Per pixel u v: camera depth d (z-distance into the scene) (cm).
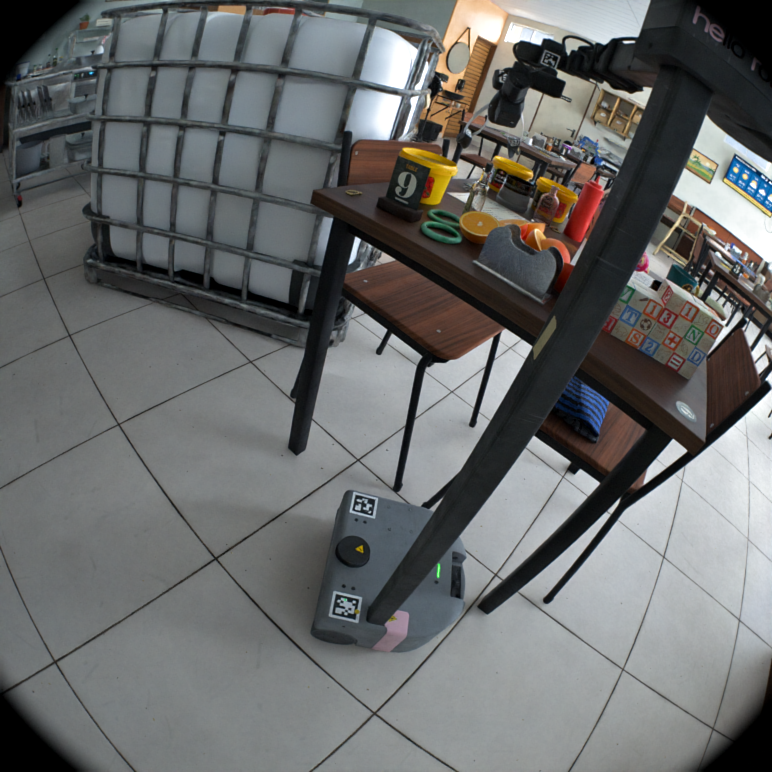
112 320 145.3
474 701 84.5
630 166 27.0
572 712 84.2
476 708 83.1
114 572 83.7
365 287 115.5
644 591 118.3
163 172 126.3
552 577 116.7
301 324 154.7
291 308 162.9
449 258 69.4
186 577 90.2
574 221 102.5
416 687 85.1
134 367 132.4
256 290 154.7
